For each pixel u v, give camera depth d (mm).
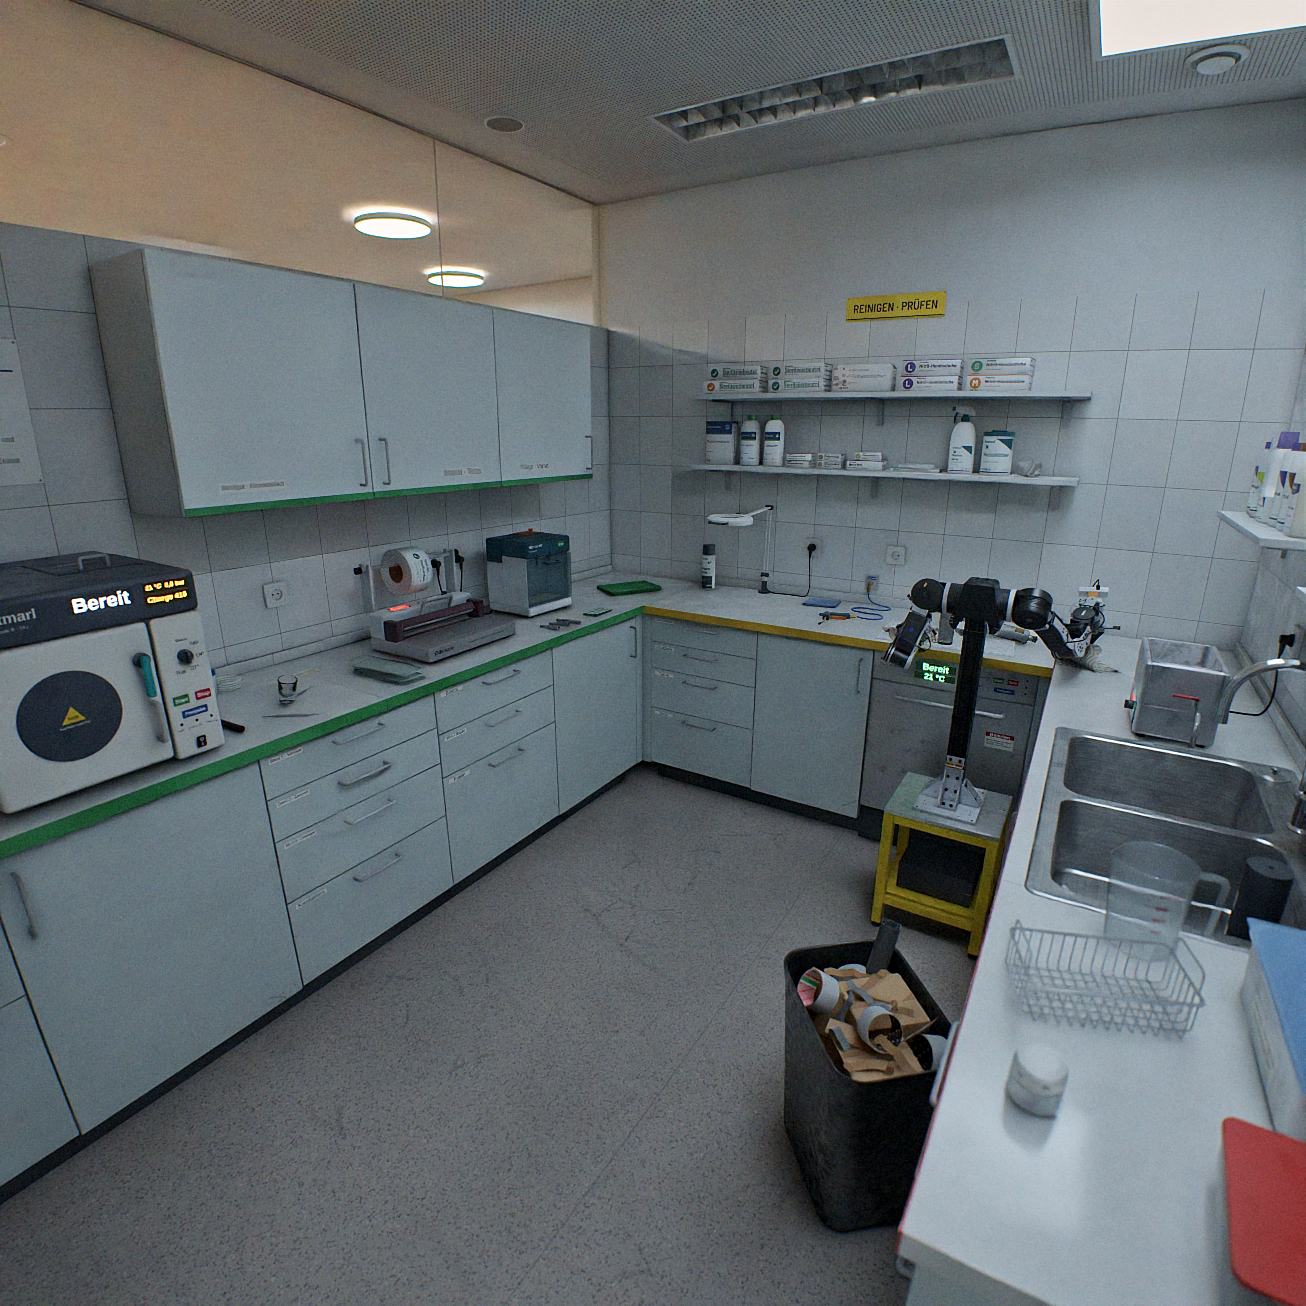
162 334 1712
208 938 1789
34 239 1693
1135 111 2348
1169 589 2719
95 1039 1579
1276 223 2273
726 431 3360
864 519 3286
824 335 3169
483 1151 1692
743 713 3191
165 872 1673
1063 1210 711
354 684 2259
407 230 3783
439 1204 1564
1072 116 2420
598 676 3124
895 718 2825
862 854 2946
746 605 3312
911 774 2608
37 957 1457
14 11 1710
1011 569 3008
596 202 3529
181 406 1780
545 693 2827
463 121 2559
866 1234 1505
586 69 2183
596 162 2986
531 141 2756
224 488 1908
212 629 2257
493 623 2744
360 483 2268
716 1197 1589
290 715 1996
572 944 2418
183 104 2327
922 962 2331
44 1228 1456
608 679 3195
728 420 3499
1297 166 2204
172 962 1716
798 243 3124
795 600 3416
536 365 2863
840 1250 1474
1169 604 2732
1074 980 1029
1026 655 2590
